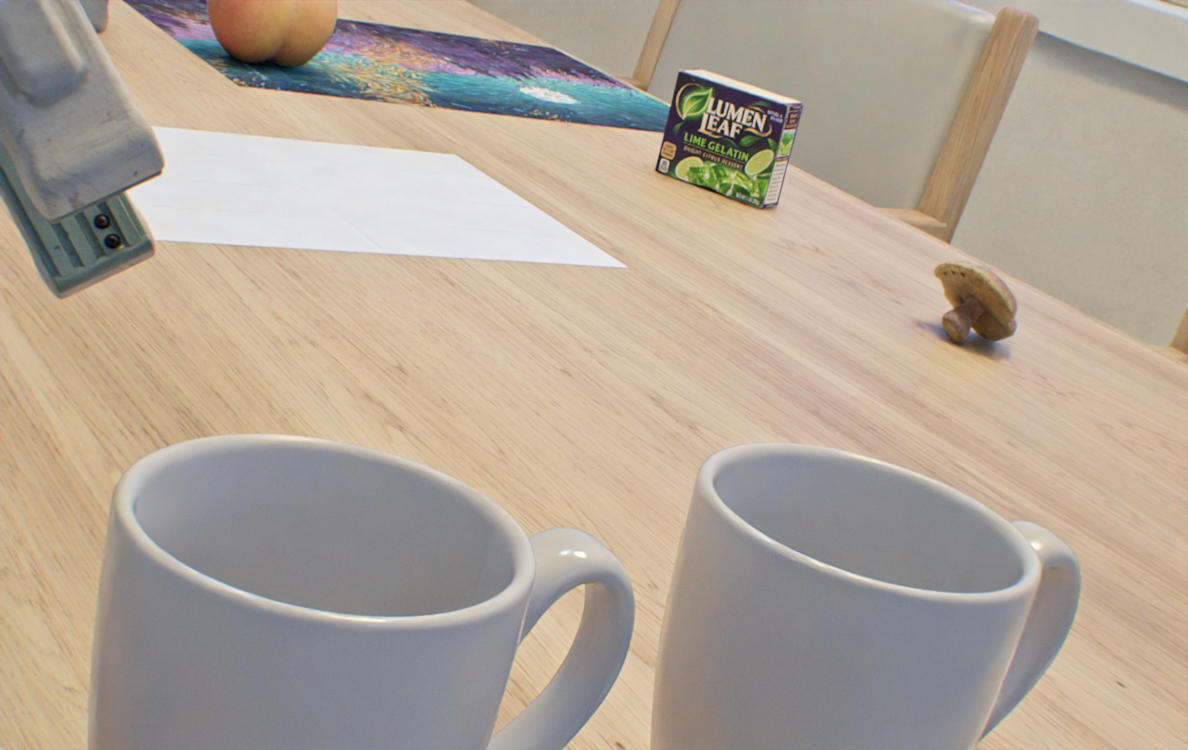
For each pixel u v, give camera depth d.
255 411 0.673
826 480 0.467
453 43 1.550
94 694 0.350
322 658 0.321
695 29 2.111
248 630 0.320
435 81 1.368
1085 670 0.628
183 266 0.814
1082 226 2.106
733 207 1.197
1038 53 2.164
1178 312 1.992
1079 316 1.133
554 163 1.196
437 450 0.679
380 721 0.330
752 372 0.863
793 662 0.400
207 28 1.355
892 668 0.396
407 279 0.875
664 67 2.152
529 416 0.736
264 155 1.036
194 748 0.330
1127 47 2.031
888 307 1.042
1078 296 2.110
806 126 1.949
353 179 1.031
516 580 0.351
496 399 0.746
